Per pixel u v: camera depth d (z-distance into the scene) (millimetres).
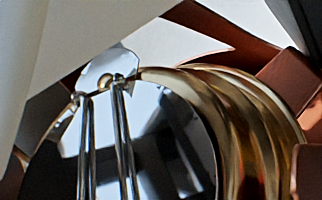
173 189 130
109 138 143
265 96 152
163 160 134
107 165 141
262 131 139
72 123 149
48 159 149
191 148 132
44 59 97
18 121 89
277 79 154
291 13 143
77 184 139
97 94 149
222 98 140
